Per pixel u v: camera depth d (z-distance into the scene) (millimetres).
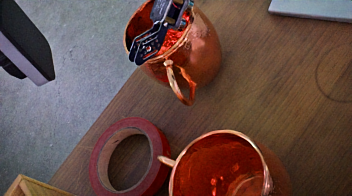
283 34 474
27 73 150
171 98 516
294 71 444
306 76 434
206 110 481
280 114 429
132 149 510
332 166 374
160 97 526
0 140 1869
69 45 1917
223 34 521
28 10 2292
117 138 520
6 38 134
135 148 509
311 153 392
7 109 1952
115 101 565
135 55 416
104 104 1612
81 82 1747
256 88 460
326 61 429
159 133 479
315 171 381
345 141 379
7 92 2020
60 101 1762
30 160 1690
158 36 422
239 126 448
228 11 534
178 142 480
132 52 431
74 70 1810
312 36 452
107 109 566
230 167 406
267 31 488
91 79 1721
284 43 467
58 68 1880
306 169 387
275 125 427
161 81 458
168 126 498
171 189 343
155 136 479
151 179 453
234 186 414
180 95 415
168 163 369
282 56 461
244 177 413
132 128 502
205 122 474
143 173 485
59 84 1821
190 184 382
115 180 501
